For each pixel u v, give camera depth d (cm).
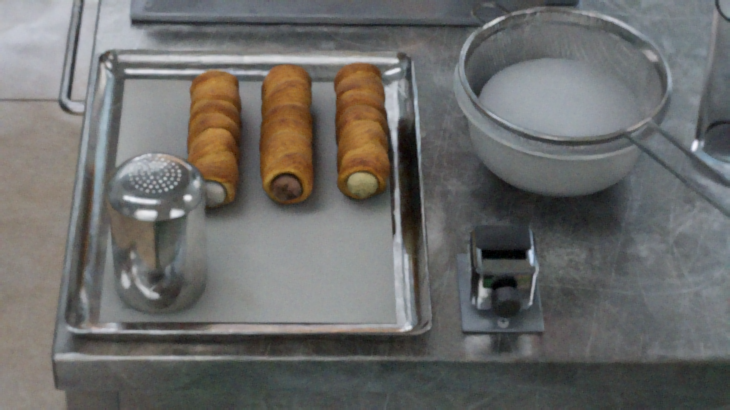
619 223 143.9
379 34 160.3
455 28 161.3
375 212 143.0
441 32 160.8
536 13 148.6
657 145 150.8
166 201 127.9
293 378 133.8
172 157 131.1
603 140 137.2
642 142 139.2
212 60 154.9
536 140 137.9
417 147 146.6
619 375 134.6
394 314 135.3
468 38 160.3
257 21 160.5
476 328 134.6
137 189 128.5
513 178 142.4
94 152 146.2
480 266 132.9
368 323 134.6
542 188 141.9
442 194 145.6
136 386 134.0
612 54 148.9
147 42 158.3
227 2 161.2
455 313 136.2
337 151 144.1
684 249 142.0
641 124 138.2
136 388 134.1
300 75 148.9
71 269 135.4
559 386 135.2
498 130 139.3
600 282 139.1
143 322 133.8
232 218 142.0
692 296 138.3
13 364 244.2
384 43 159.4
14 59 290.8
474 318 135.3
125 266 131.9
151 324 133.7
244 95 152.8
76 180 145.6
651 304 137.6
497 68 149.4
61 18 298.9
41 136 277.7
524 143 138.4
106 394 135.4
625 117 144.3
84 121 150.7
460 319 135.7
